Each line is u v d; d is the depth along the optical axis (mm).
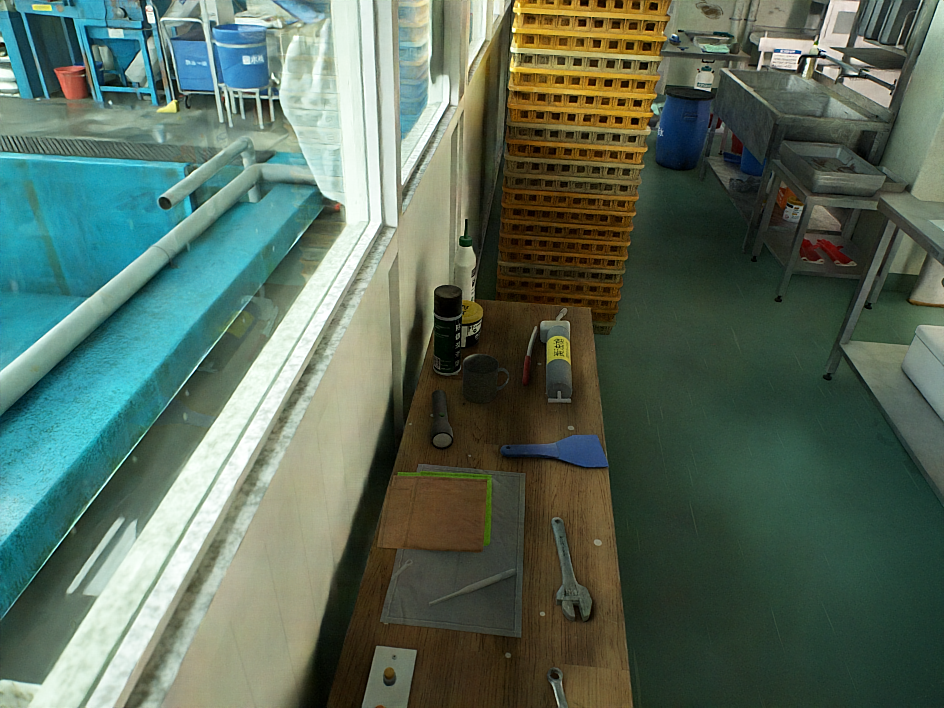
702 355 3127
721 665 1801
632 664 1796
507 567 1080
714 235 4374
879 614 1954
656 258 4028
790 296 3677
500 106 5231
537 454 1297
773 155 3788
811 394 2894
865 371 2702
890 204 2509
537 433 1368
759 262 4043
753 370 3036
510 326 1726
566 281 3081
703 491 2366
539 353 1623
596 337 3226
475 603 1020
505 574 1053
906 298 3717
